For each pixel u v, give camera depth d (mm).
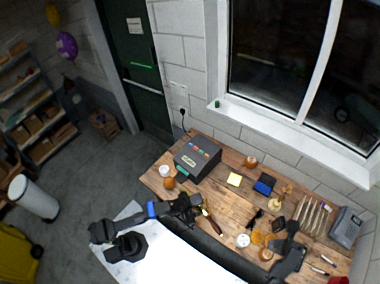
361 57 2064
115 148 2492
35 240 1539
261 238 740
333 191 744
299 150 764
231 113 996
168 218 1735
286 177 954
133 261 852
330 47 477
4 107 1801
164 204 632
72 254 1466
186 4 667
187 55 897
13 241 1084
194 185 1009
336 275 495
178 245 913
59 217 1783
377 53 1723
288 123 871
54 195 2011
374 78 2049
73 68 2574
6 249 963
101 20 1386
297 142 798
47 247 1494
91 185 2092
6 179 1698
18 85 1610
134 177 2124
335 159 688
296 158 831
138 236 959
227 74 980
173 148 1216
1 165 1680
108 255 840
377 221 516
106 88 2093
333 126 2282
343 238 596
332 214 729
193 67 931
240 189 954
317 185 818
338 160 680
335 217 704
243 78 3433
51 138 2684
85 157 2437
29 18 1525
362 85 2328
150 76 1619
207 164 948
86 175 2208
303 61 3164
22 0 1272
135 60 1598
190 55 884
